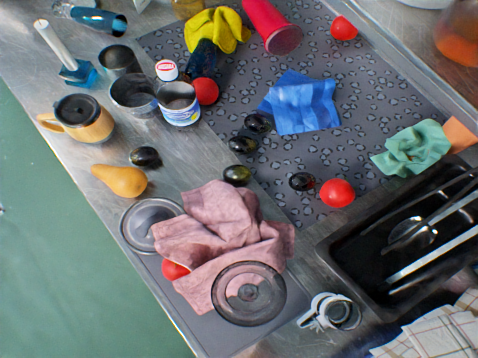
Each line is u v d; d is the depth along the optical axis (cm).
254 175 81.6
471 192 74.4
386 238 77.3
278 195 80.2
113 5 96.2
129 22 94.6
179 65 90.5
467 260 66.4
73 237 168.0
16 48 91.6
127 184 74.1
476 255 66.7
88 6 94.6
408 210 79.3
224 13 90.2
